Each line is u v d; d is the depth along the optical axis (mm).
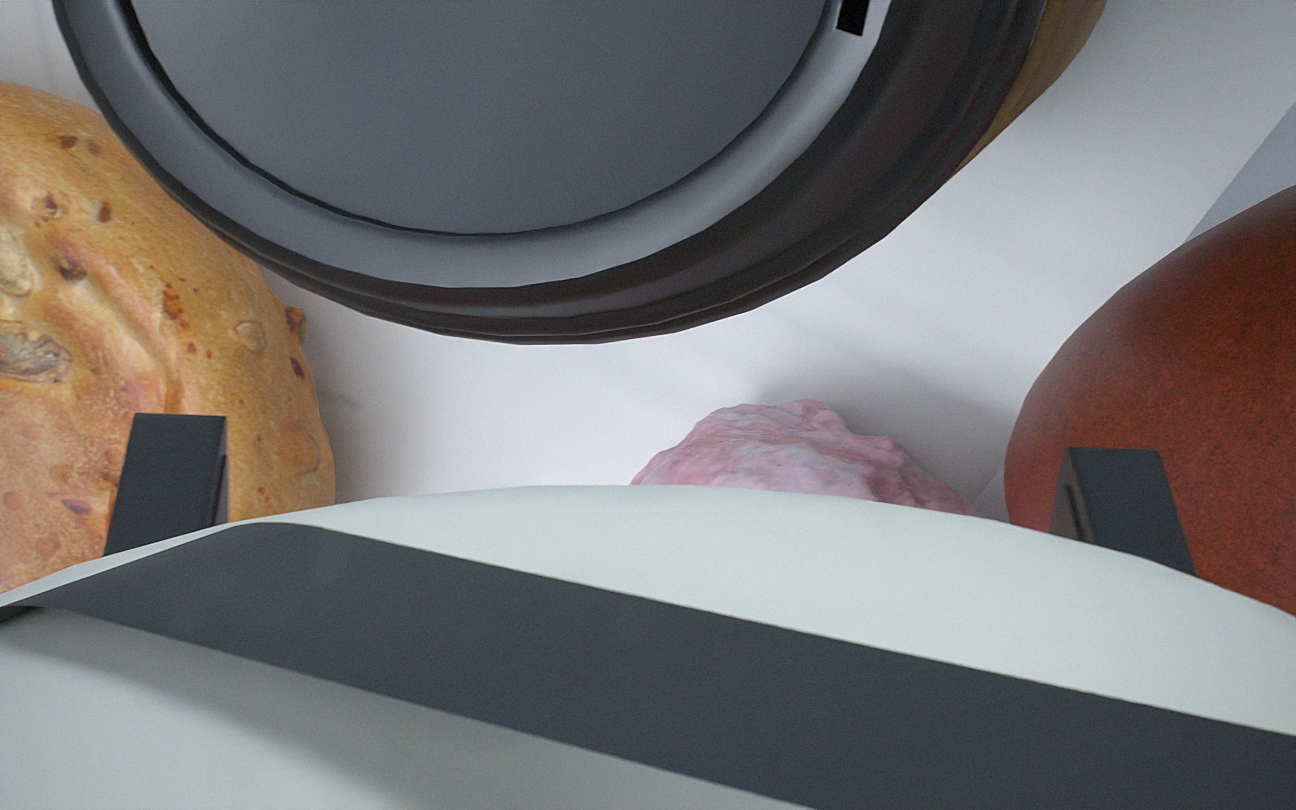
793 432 317
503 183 227
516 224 227
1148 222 323
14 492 326
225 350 322
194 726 120
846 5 326
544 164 226
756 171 219
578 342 239
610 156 224
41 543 326
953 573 129
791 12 219
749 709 106
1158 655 127
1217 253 282
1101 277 325
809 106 217
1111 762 98
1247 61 318
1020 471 295
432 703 110
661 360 337
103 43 232
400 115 229
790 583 126
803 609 125
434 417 344
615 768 115
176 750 119
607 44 223
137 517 156
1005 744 100
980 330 328
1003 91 229
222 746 118
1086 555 135
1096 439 282
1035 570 131
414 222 229
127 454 161
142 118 232
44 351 324
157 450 161
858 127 218
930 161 228
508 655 113
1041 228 325
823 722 104
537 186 226
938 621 125
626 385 338
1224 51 318
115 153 328
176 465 160
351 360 346
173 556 130
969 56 225
